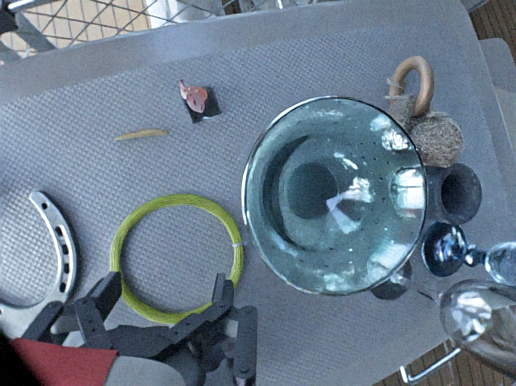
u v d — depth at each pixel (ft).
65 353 0.246
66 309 0.587
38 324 0.506
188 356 0.504
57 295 0.764
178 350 0.514
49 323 0.519
